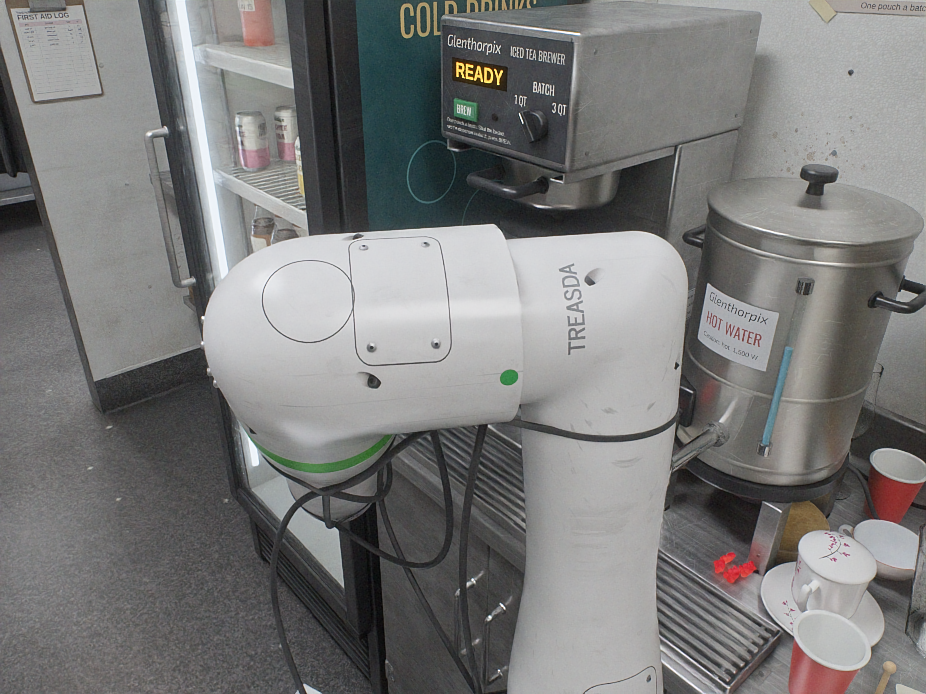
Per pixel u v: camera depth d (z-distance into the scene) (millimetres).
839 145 1154
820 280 836
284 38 1665
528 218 1202
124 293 2824
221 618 2072
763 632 914
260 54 1449
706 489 1188
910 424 1175
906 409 1203
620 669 522
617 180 1126
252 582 2187
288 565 2053
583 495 473
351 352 392
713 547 1076
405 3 1142
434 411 421
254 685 1888
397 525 1403
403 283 402
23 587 2166
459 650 1293
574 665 522
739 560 1054
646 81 1002
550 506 491
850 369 898
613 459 460
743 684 880
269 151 1661
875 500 1109
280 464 521
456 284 406
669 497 1137
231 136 1661
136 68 2559
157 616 2077
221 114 1644
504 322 406
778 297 863
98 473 2622
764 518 994
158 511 2452
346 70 1119
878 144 1111
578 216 1210
